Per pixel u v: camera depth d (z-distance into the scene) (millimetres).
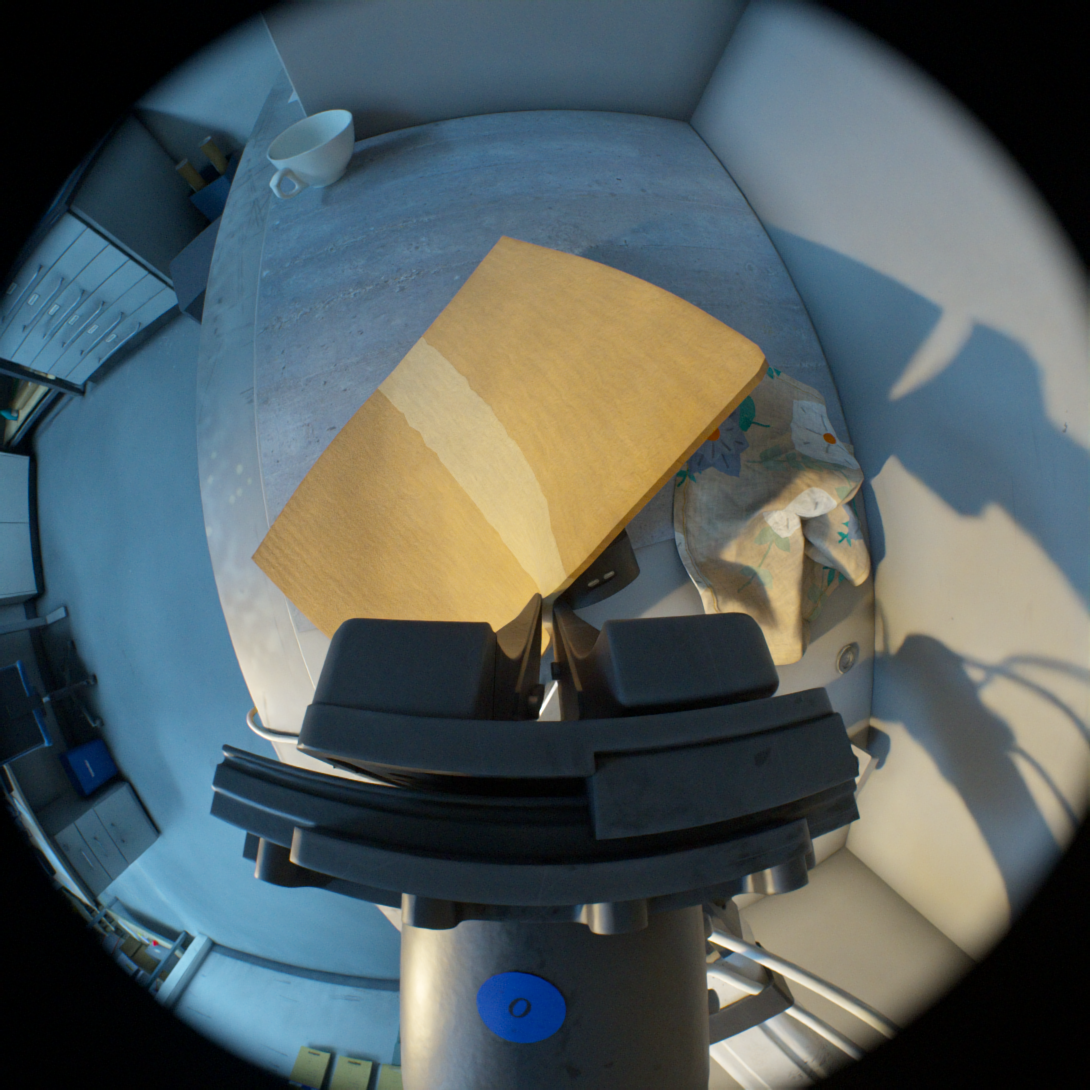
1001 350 99
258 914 1026
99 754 837
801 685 272
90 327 587
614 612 251
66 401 833
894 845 213
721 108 198
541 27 120
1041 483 94
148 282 653
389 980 1112
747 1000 63
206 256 514
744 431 255
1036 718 90
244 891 1021
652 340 105
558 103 225
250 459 242
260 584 246
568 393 133
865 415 247
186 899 946
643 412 103
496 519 182
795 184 193
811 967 156
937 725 193
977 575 159
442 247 229
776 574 240
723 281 253
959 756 160
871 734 284
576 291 138
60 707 825
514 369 162
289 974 950
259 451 221
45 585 838
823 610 272
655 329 104
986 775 125
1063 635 79
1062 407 66
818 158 152
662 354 101
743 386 79
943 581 195
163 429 973
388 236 223
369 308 225
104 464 919
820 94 100
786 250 252
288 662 249
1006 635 130
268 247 209
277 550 219
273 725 248
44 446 807
